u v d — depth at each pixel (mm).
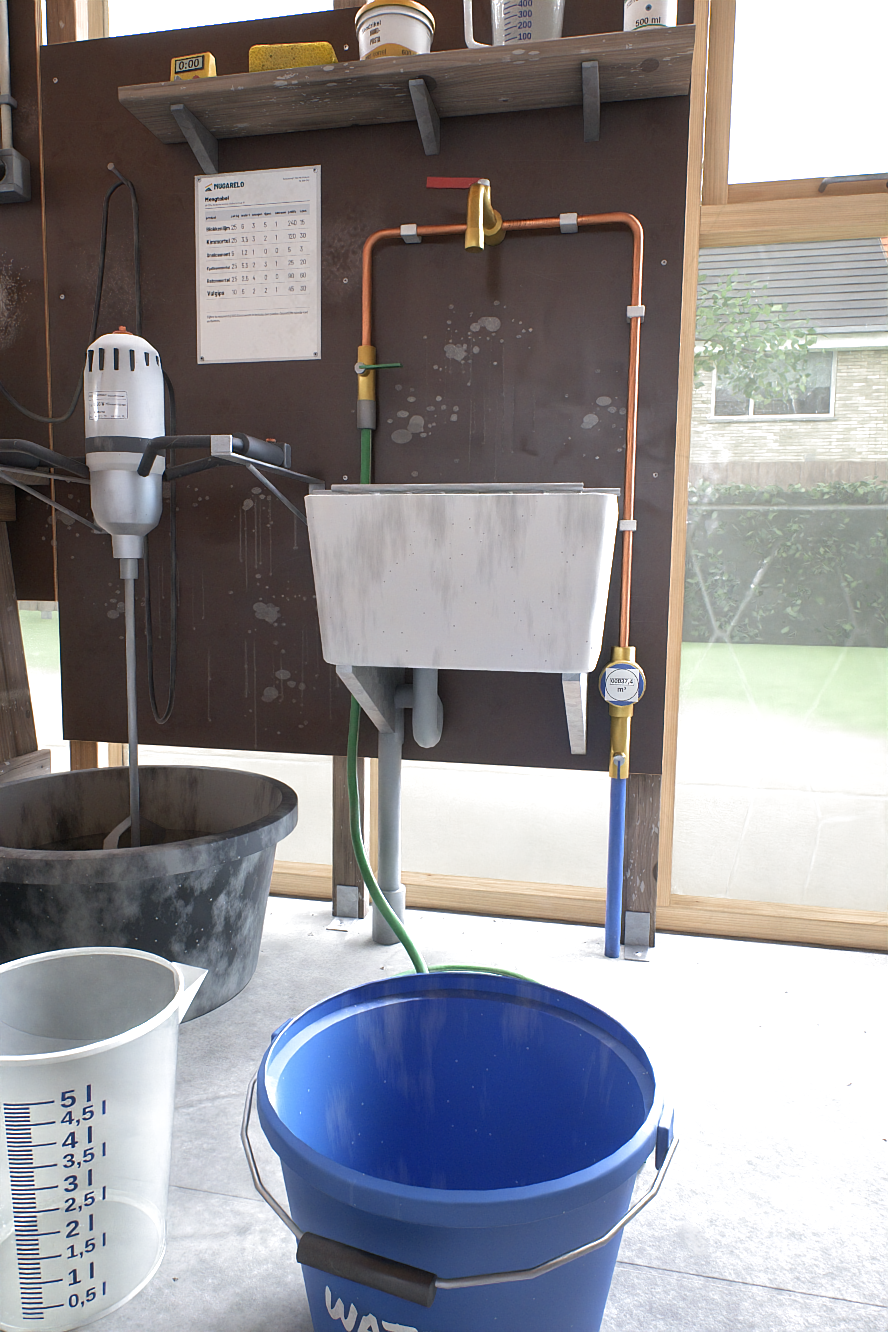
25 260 1580
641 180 1353
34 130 1550
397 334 1455
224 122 1425
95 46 1511
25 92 1547
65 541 1621
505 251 1406
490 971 1367
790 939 1521
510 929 1560
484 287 1419
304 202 1463
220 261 1503
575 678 1155
